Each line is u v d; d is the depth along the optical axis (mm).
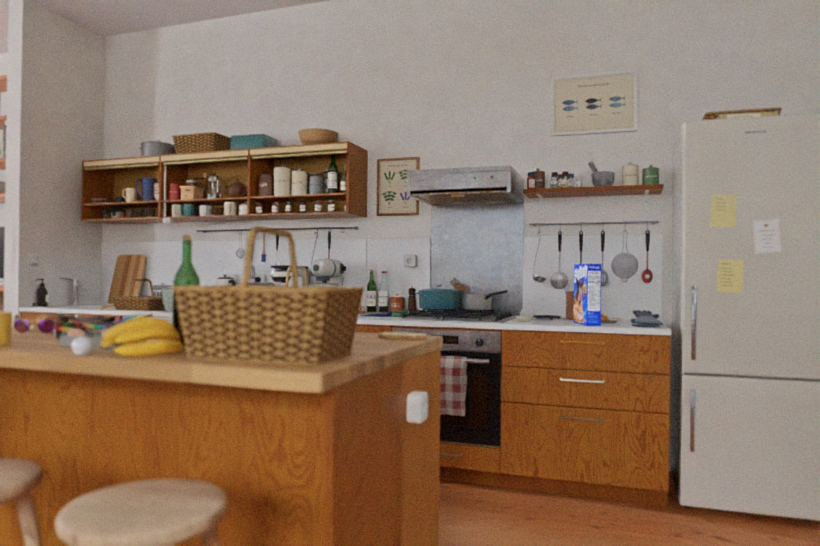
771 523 2749
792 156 2713
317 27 4276
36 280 4298
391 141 4091
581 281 3135
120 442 1737
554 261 3726
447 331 3218
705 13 3465
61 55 4522
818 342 2677
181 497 1239
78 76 4669
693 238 2845
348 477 1383
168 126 4693
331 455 1308
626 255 3590
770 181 2741
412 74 4044
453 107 3951
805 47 3300
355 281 4159
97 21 4608
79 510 1157
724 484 2797
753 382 2761
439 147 3981
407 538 1773
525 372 3084
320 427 1528
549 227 3749
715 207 2814
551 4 3749
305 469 1542
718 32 3443
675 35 3517
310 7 4295
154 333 1501
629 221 3597
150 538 1058
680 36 3508
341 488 1349
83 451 1783
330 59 4242
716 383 2811
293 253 1619
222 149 4351
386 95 4104
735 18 3414
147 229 4755
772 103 3353
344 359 1474
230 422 1615
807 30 3297
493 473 3226
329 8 4246
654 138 3553
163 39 4714
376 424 1540
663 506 2952
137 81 4795
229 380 1322
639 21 3581
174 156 4308
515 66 3820
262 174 4127
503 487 3208
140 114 4783
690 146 2851
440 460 3228
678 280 3073
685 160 2859
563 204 3722
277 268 4084
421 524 1898
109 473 1750
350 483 1394
